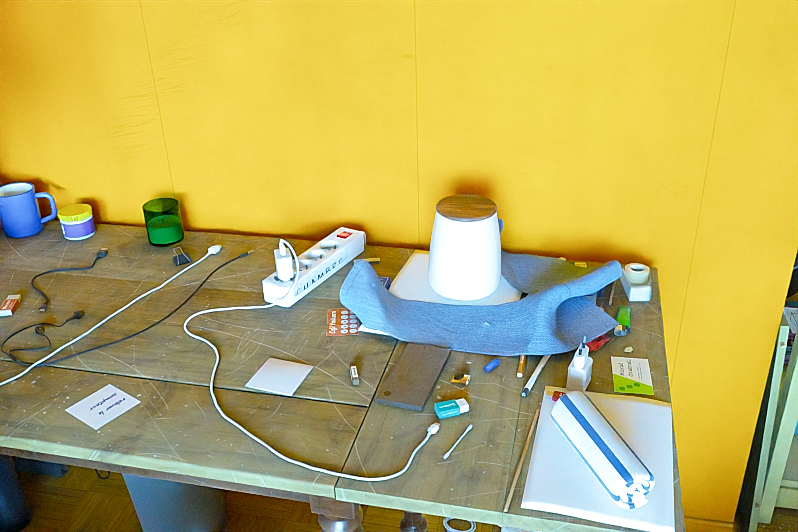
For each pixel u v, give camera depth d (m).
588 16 1.333
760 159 1.384
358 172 1.559
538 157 1.467
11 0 1.543
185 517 1.765
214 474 1.023
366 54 1.444
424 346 1.239
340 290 1.354
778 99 1.331
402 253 1.545
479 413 1.103
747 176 1.403
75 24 1.538
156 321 1.346
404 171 1.538
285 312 1.360
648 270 1.405
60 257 1.573
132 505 1.969
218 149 1.601
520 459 1.013
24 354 1.268
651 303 1.351
